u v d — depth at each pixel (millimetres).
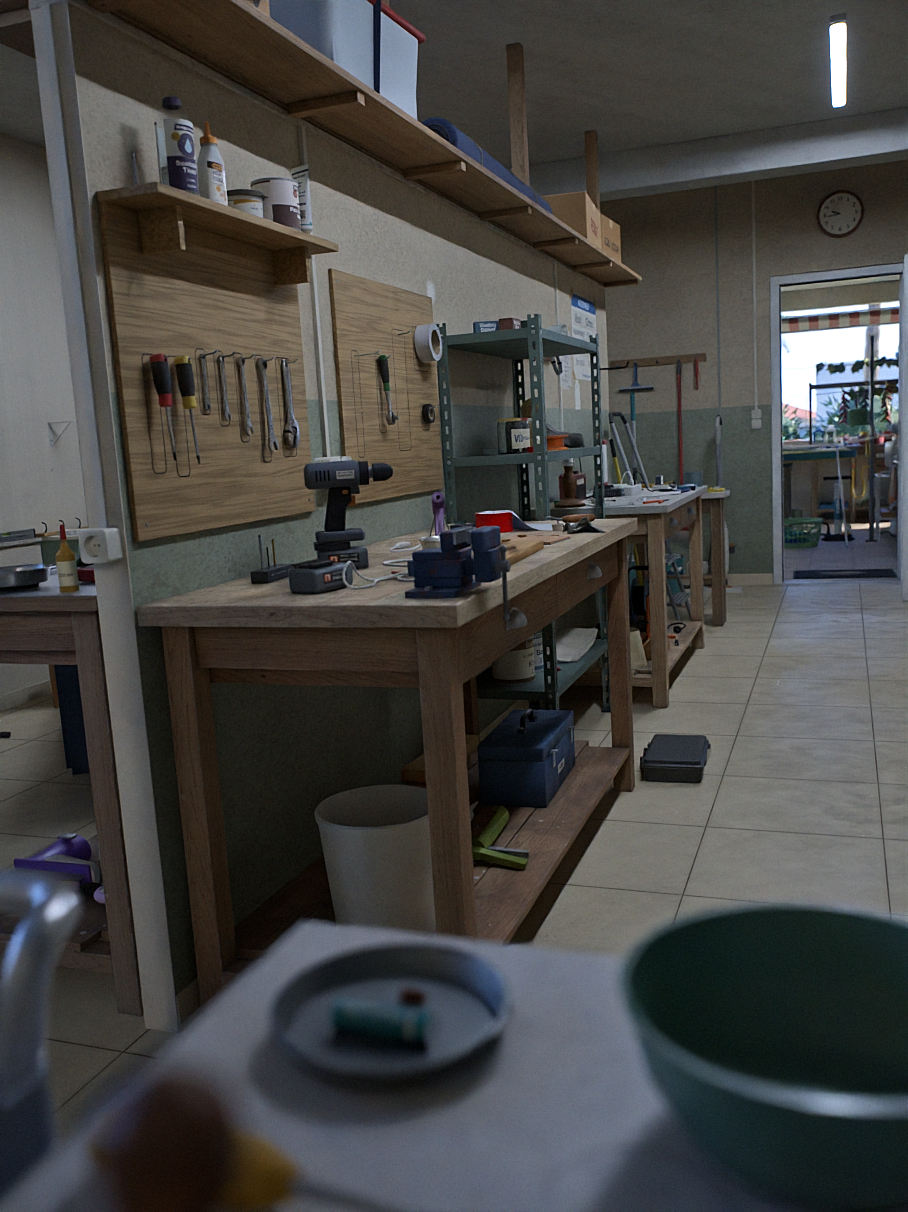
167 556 2123
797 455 10183
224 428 2295
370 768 3030
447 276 3627
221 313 2285
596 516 4341
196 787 2078
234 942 2177
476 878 2461
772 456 7536
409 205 3310
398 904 2116
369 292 2999
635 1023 384
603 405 5977
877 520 9848
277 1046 492
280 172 2552
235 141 2363
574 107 5419
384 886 2101
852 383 11859
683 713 4340
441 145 2998
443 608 1802
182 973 2169
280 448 2523
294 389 2588
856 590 7164
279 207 2338
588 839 3054
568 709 4514
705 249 7439
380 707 3096
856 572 7935
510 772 2911
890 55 4925
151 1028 2178
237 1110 171
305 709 2666
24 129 5237
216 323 2267
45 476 5546
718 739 3951
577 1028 492
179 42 2141
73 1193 401
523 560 2381
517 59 4485
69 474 5718
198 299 2204
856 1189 347
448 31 4316
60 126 1887
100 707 2126
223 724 2313
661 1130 417
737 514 7665
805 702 4396
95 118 1921
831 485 12287
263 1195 375
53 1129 503
